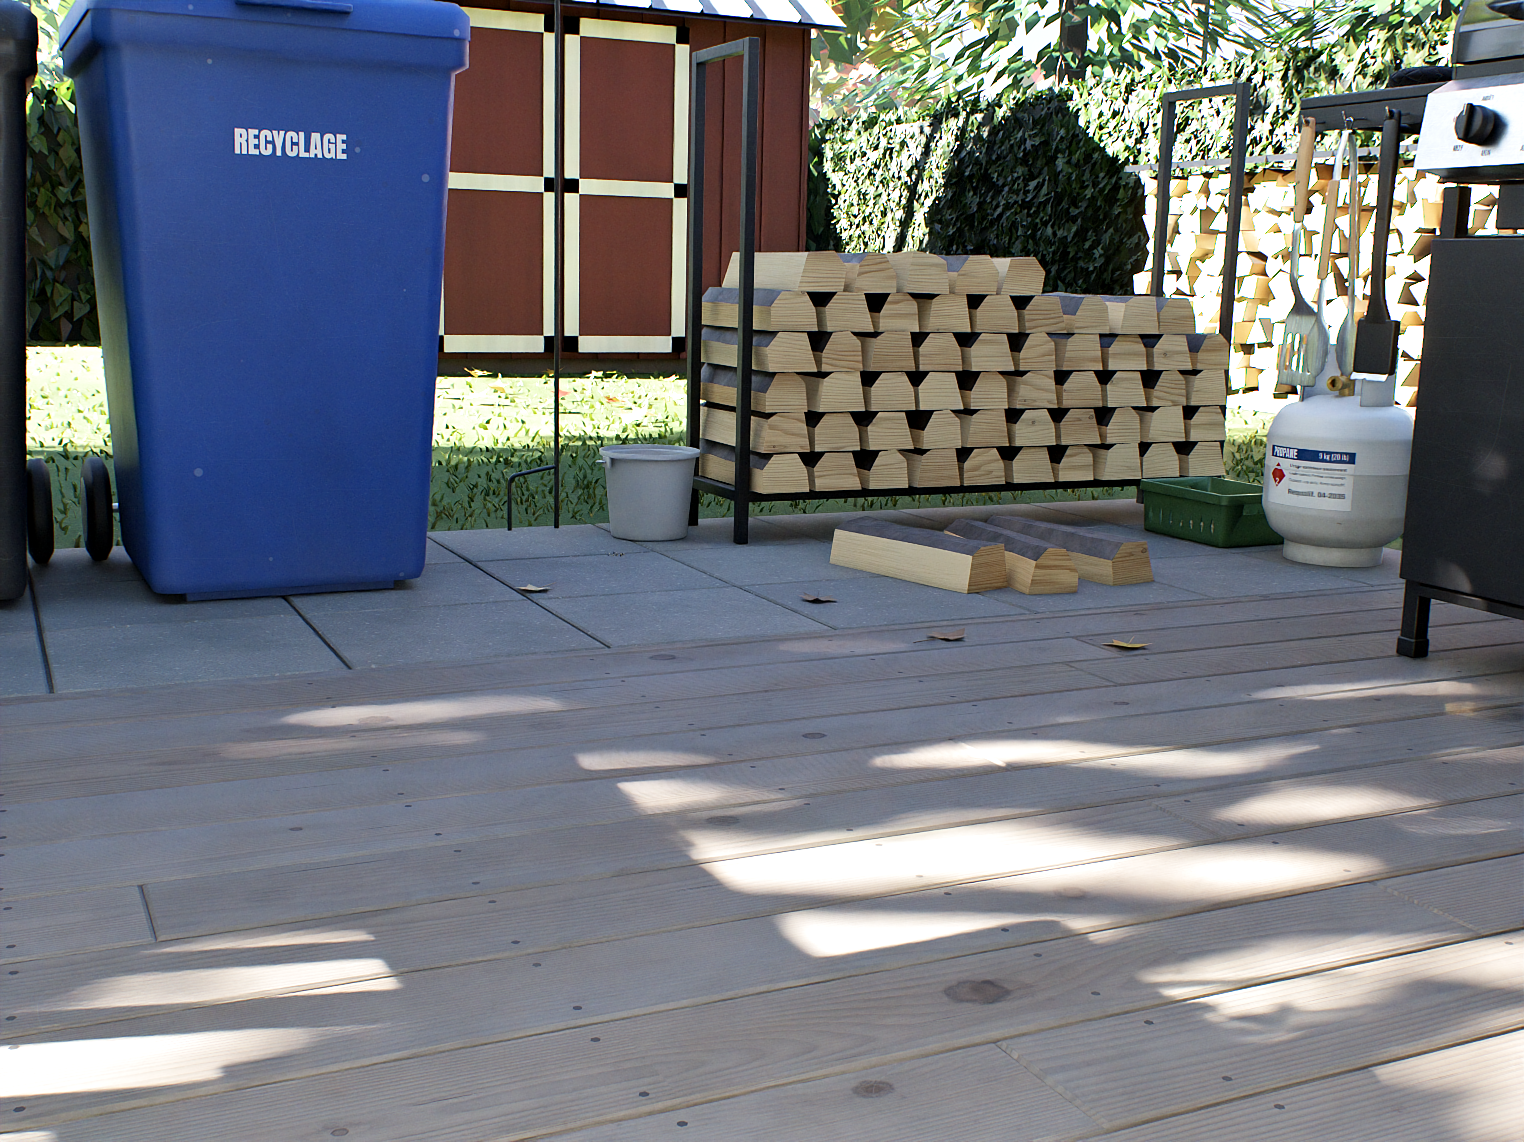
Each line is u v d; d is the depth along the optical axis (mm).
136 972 1343
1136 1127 1134
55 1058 1194
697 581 3097
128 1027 1245
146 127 2550
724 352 3630
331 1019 1266
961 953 1424
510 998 1310
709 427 3725
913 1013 1300
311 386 2766
